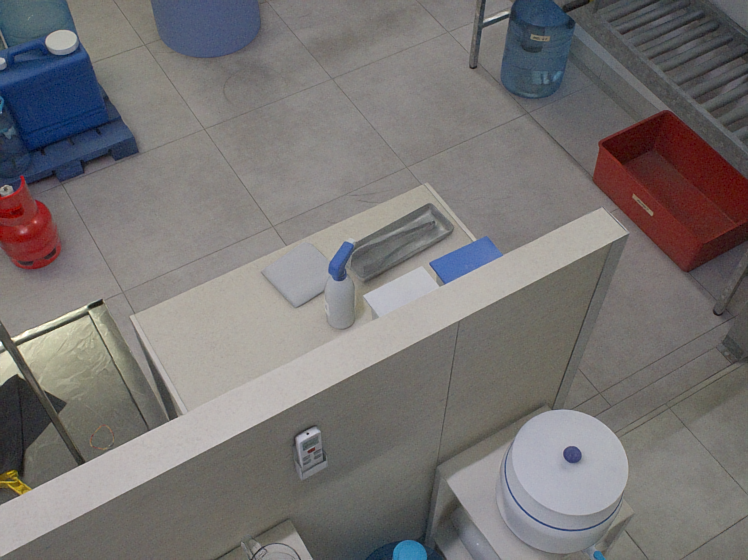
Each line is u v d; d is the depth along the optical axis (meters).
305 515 2.019
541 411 2.310
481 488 2.188
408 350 1.690
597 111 3.800
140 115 3.756
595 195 3.533
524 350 2.002
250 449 1.639
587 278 1.895
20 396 2.088
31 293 3.235
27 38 4.016
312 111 3.784
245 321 2.230
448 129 3.732
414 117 3.770
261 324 2.225
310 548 2.194
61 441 2.025
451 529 2.572
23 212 3.101
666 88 2.944
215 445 1.554
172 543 1.752
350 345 1.672
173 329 2.214
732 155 2.817
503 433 2.273
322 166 3.606
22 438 2.021
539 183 3.566
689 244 3.213
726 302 3.142
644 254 3.368
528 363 2.073
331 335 2.209
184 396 2.108
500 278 1.765
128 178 3.556
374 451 1.963
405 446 2.040
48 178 3.549
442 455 2.217
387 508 2.285
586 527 1.922
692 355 3.118
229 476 1.673
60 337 2.181
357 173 3.587
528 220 3.457
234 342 2.194
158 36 4.039
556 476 1.909
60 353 2.155
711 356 3.116
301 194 3.520
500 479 2.015
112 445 2.020
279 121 3.748
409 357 1.715
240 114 3.768
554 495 1.889
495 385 2.063
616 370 3.079
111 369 2.131
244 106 3.795
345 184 3.553
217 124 3.735
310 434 1.686
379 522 2.331
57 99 3.399
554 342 2.064
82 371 2.128
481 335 1.818
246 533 1.913
